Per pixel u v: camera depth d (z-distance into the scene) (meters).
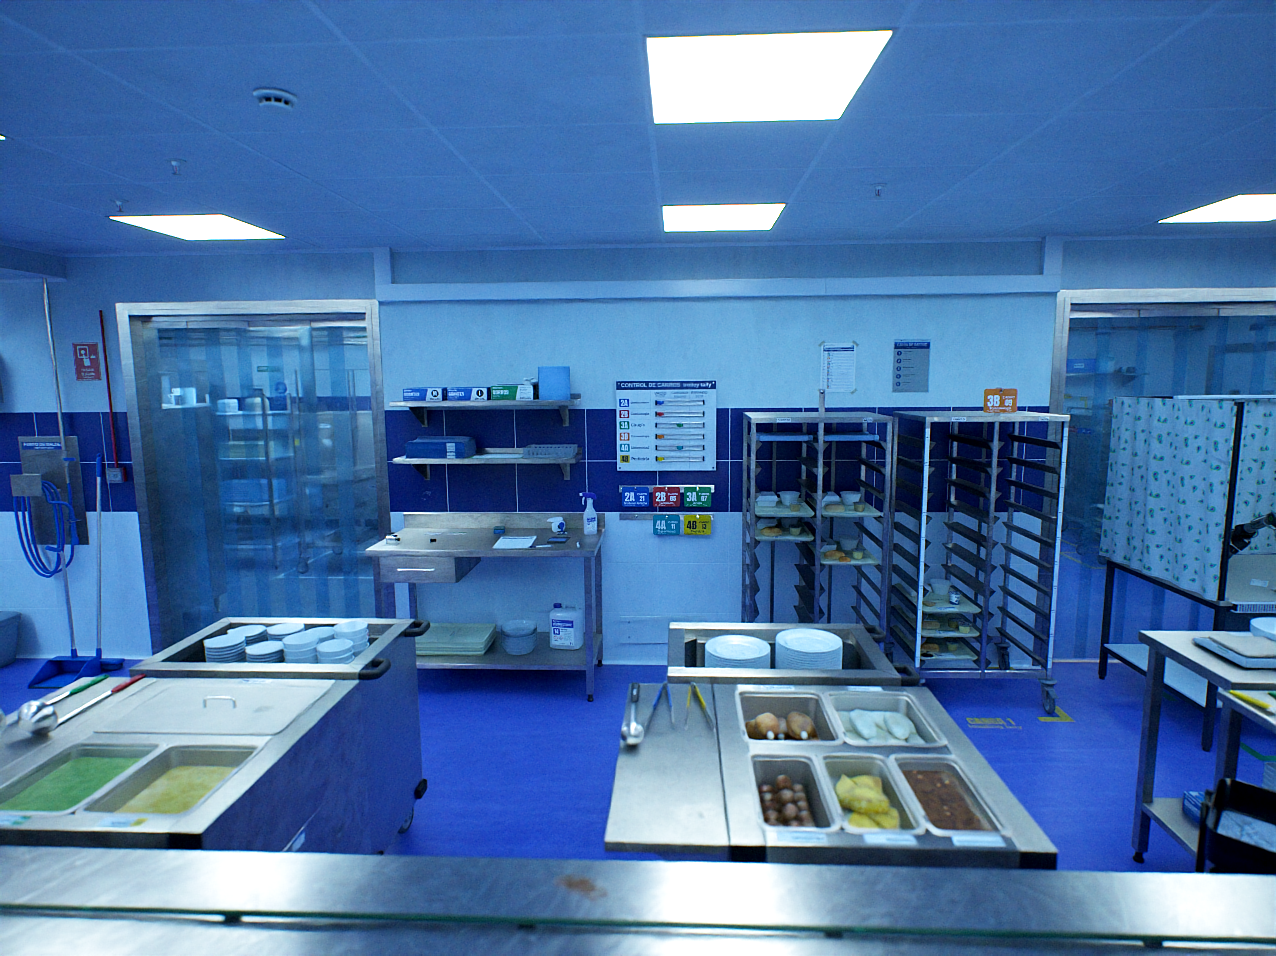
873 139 2.471
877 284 4.294
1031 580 4.122
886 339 4.383
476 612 4.737
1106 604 4.351
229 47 1.747
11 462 4.746
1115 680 4.397
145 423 4.712
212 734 1.957
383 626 2.845
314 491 8.877
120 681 2.312
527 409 4.541
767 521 4.247
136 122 2.252
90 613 4.864
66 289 4.575
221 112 2.174
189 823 1.567
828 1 1.558
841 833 1.514
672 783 1.706
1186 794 2.645
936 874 1.387
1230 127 2.380
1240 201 3.387
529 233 4.026
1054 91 2.065
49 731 1.958
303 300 4.508
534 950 1.211
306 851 1.973
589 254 4.397
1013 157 2.690
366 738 2.448
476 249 4.422
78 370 4.641
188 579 5.396
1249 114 2.262
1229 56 1.846
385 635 2.708
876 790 1.661
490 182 2.973
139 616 4.850
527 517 4.604
